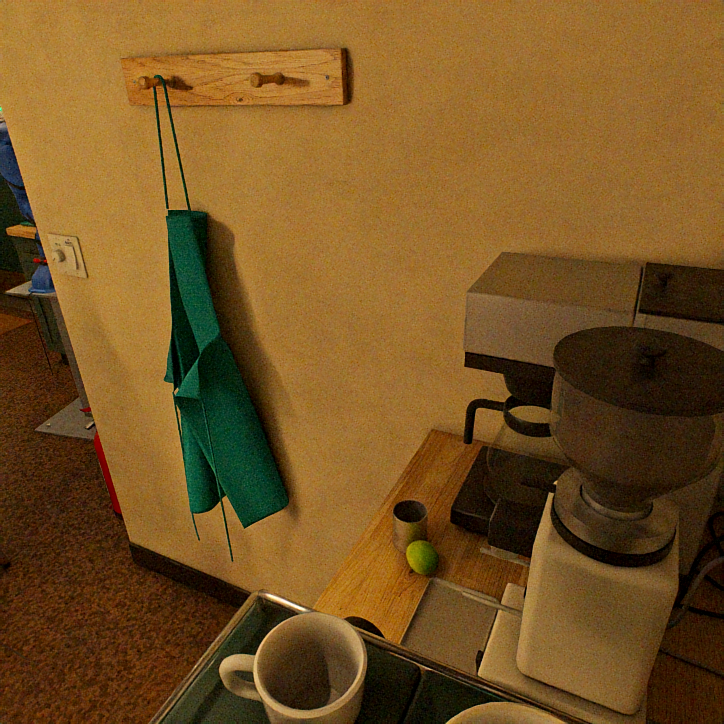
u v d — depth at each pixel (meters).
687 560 0.810
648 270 0.814
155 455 1.794
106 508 2.425
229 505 1.734
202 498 1.528
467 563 0.921
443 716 0.336
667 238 0.895
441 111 0.963
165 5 1.105
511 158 0.946
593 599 0.592
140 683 1.727
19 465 2.711
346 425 1.374
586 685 0.650
